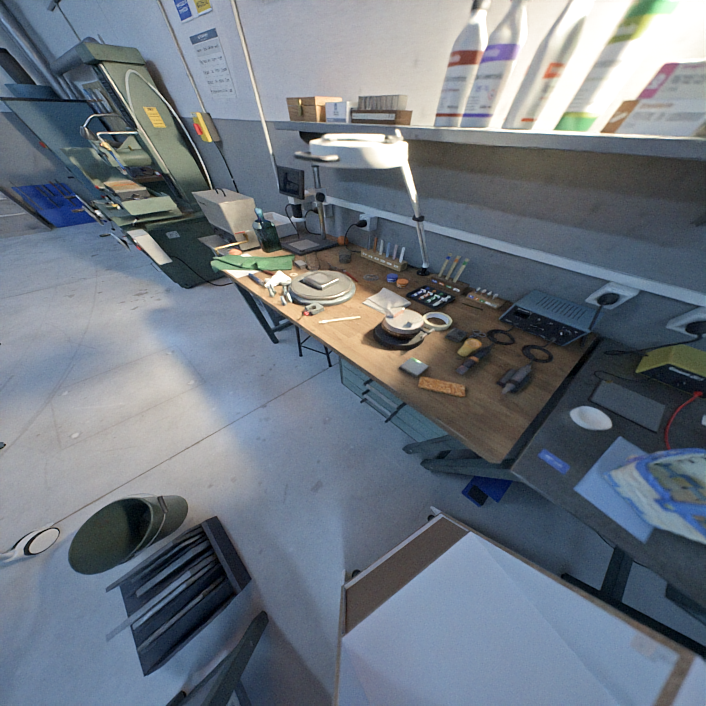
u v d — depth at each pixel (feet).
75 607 2.636
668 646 0.852
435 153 2.276
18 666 2.352
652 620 2.024
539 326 2.165
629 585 2.818
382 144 1.192
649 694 1.144
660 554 1.173
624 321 2.184
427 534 2.717
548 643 1.761
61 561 2.903
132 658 2.395
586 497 1.343
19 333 5.847
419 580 1.991
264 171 4.332
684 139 1.059
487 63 1.411
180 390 4.711
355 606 2.128
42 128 8.242
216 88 3.672
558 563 2.950
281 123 2.541
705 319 1.717
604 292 2.012
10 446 3.885
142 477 3.581
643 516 1.236
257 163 4.307
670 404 1.795
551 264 2.222
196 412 4.370
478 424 1.657
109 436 4.026
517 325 2.345
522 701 1.584
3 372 4.975
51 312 6.470
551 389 1.880
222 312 6.572
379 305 2.639
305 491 3.477
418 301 2.713
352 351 2.153
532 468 1.453
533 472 1.437
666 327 1.899
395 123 1.969
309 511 3.302
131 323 6.180
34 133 8.264
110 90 4.389
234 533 3.118
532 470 1.445
